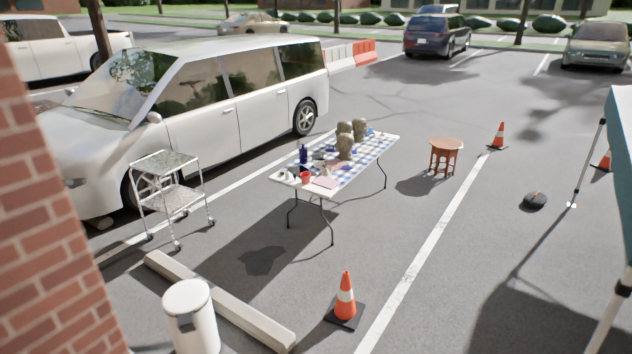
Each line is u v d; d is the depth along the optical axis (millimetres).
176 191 3911
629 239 1722
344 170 3730
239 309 2851
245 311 2833
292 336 2639
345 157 3937
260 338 2668
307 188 3389
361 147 4286
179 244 3634
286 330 2675
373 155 4073
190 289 2416
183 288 2425
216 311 2933
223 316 2893
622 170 2239
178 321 2214
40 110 5488
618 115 2925
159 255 3444
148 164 3520
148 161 3583
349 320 2866
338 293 2850
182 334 2341
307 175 3509
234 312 2826
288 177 3531
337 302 2869
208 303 2400
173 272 3233
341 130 4261
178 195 3834
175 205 3653
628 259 1653
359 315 2911
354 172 3687
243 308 2860
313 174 3634
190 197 3795
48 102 5796
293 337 2640
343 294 2800
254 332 2694
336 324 2857
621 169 2269
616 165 2446
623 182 2140
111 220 4044
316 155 4048
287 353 2590
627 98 3253
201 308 2330
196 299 2340
